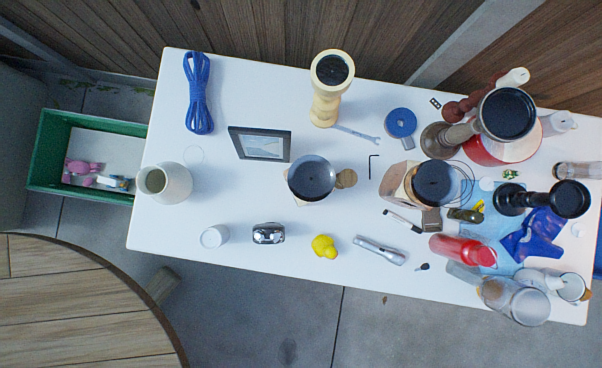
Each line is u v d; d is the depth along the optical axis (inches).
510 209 35.91
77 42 49.54
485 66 36.62
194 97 35.06
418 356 64.73
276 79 37.72
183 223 36.95
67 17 41.74
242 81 37.71
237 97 37.62
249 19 34.93
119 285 35.11
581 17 26.43
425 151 36.62
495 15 26.30
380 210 37.00
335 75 25.63
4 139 57.87
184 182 32.81
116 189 60.49
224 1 32.50
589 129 37.41
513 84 26.91
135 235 36.89
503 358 64.70
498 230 36.73
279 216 36.98
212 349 64.83
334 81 25.60
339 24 33.05
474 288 36.58
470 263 29.55
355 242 35.77
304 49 39.67
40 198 66.26
